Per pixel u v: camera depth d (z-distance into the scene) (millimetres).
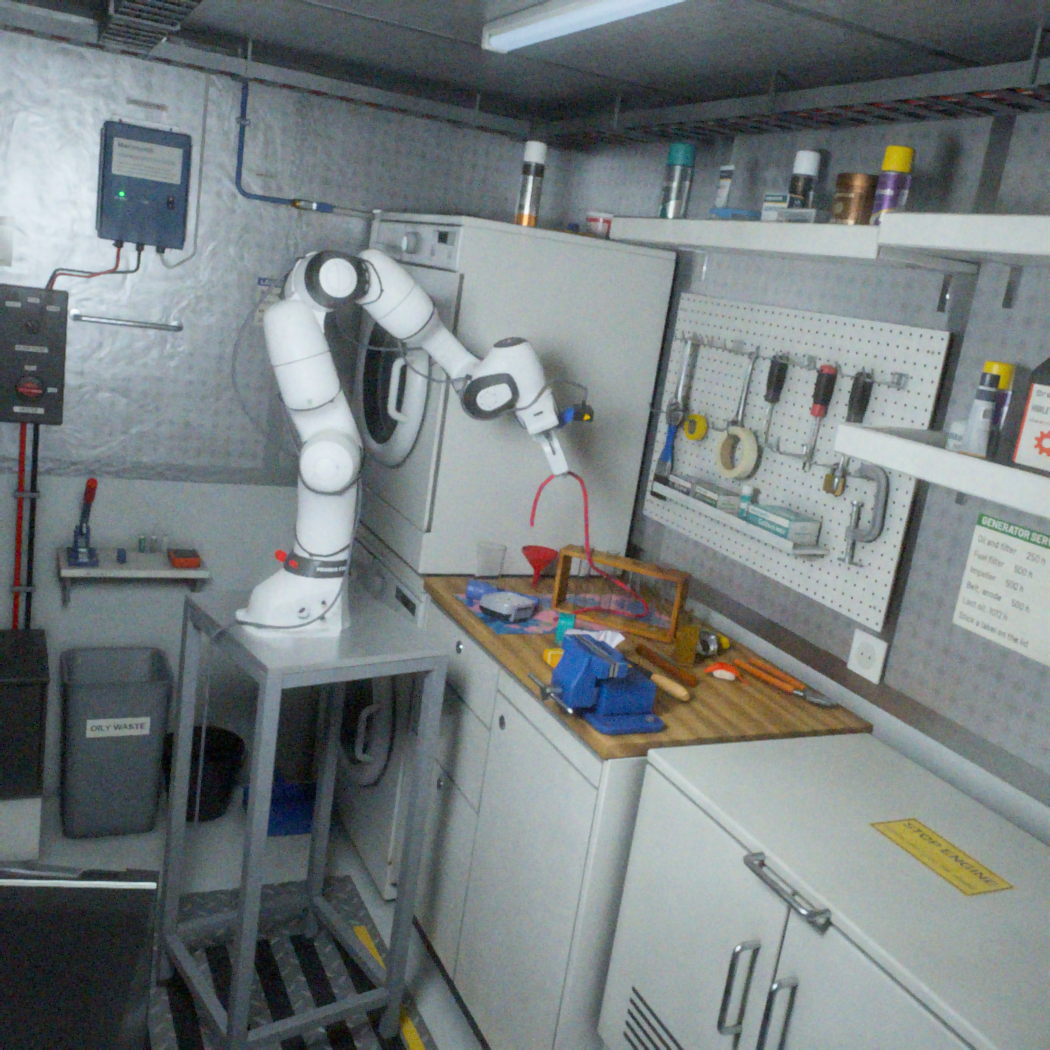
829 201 2208
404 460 2710
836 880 1473
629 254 2591
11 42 2546
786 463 2267
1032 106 1693
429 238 2566
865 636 2065
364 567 2997
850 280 2147
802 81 2101
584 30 1947
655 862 1775
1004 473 1496
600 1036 1960
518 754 2106
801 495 2221
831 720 2038
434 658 2091
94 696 2784
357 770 2855
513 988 2094
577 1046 1943
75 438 2838
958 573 1884
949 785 1839
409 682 2661
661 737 1844
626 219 2462
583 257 2541
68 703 2778
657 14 1757
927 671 1940
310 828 3095
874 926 1375
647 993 1784
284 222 2918
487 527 2623
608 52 2102
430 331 2145
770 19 1684
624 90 2485
